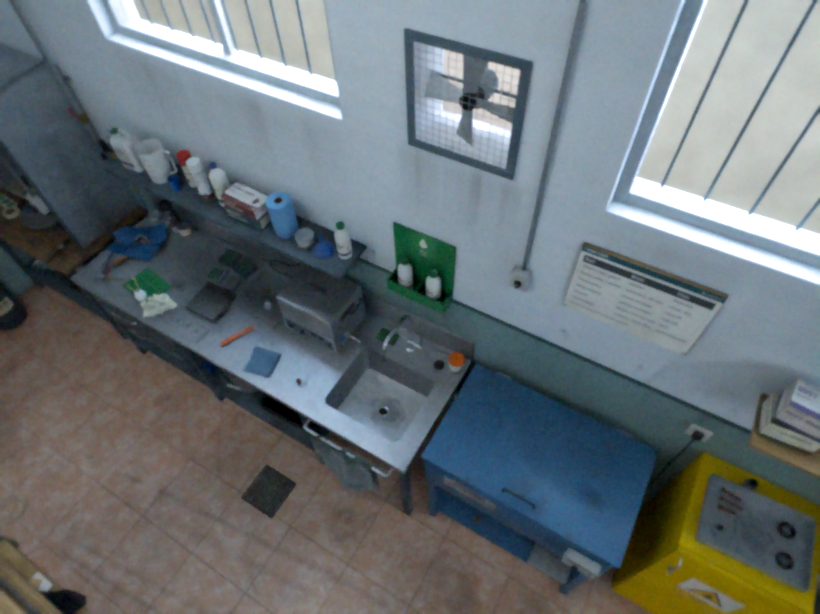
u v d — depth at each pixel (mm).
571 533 2129
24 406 3580
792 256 1500
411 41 1557
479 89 1648
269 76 2096
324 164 2207
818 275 1466
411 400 2822
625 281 1780
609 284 1828
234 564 2958
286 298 2630
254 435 3412
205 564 2962
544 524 2152
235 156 2520
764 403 1782
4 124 2672
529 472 2281
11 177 3724
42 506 3177
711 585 2096
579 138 1511
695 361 1903
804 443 1672
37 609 2405
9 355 3829
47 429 3475
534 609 2789
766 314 1605
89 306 3798
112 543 3041
